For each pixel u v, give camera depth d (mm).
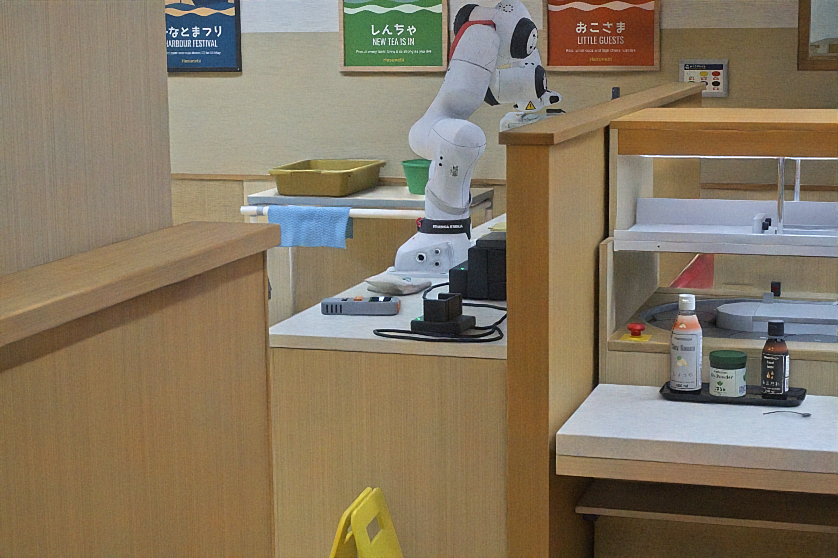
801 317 3672
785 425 3157
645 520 3506
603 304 3522
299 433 3337
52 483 1327
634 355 3519
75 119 1541
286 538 3384
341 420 3304
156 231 1693
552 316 3133
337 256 6730
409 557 3306
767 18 6076
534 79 4432
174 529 1551
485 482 3231
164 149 1725
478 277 3659
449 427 3236
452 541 3272
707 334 3654
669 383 3468
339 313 3509
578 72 6324
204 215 6883
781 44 6076
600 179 3553
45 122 1488
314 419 3322
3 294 1315
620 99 4157
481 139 3923
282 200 6218
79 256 1521
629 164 3727
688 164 4892
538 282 3092
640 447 3082
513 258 3099
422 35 6485
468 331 3313
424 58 6498
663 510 3300
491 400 3200
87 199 1569
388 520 3162
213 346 1623
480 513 3244
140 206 1677
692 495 3400
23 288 1344
